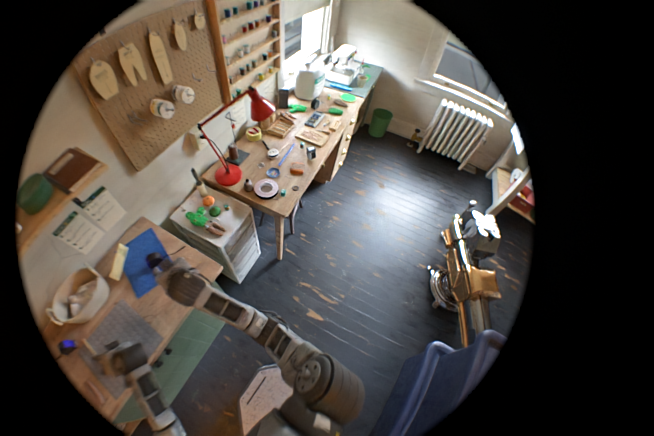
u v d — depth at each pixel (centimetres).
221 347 153.9
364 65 221.3
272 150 146.4
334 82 198.7
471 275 132.8
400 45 201.0
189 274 49.8
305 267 184.3
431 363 108.0
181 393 137.8
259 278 180.3
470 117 198.5
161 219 128.5
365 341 153.3
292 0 136.2
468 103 202.6
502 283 168.6
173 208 133.6
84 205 84.4
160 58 81.0
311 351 41.8
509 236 192.7
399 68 218.7
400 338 152.9
